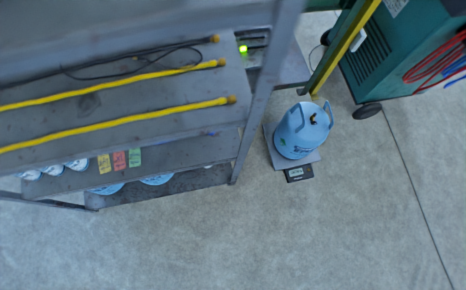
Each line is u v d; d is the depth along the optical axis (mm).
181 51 641
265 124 1539
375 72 1262
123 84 609
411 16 963
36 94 597
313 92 1629
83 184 859
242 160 949
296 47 1570
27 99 592
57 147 556
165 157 897
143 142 582
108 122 565
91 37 256
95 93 600
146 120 581
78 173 870
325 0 881
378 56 1210
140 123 579
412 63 1099
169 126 578
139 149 902
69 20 248
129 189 1354
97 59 631
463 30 864
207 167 1366
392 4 1035
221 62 615
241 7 267
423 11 907
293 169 1479
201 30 288
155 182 1251
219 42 653
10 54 246
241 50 1532
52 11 252
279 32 313
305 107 1206
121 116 583
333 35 1558
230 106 597
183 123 581
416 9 934
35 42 241
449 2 810
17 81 595
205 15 268
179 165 890
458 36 880
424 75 1176
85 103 591
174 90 606
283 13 281
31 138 561
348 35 1112
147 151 902
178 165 889
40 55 257
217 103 587
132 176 873
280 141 1345
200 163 894
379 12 1125
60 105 589
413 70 1176
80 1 257
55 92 600
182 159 896
